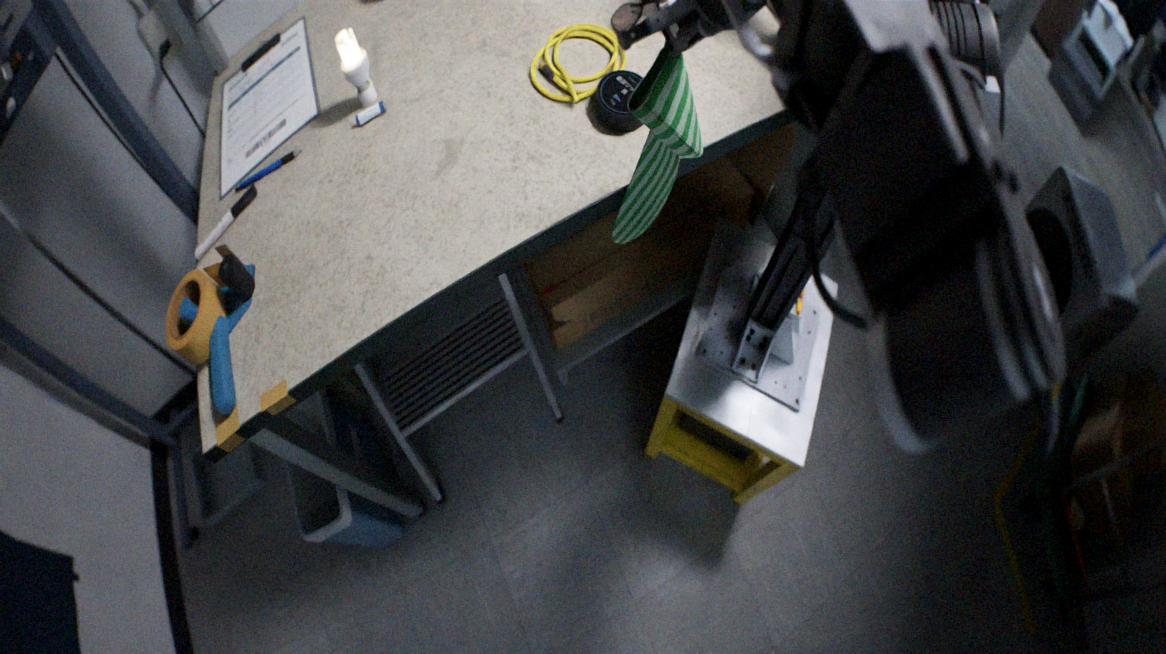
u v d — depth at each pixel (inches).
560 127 24.23
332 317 21.34
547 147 23.81
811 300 37.91
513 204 22.76
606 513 51.31
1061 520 38.43
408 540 50.96
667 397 36.60
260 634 46.72
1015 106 72.55
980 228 5.84
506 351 45.59
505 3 28.27
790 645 45.10
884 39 5.79
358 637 47.20
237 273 20.37
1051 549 37.68
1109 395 37.64
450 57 26.73
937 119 5.11
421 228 22.63
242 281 20.87
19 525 20.32
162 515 49.21
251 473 53.60
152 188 32.95
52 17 12.30
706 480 51.86
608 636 47.00
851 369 54.93
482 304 60.01
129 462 45.06
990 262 4.74
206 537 50.70
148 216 34.43
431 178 23.61
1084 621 37.23
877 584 46.12
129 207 31.92
